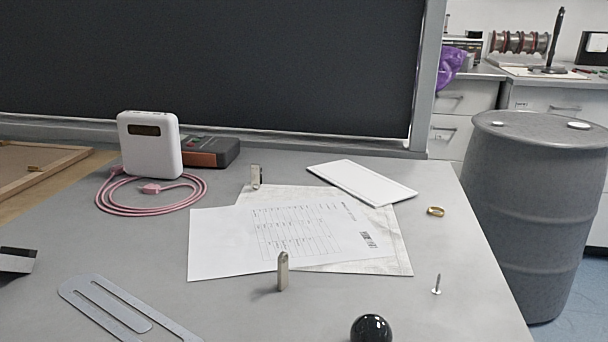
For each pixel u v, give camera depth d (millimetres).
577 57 2173
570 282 1542
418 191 588
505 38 2166
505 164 1407
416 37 704
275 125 801
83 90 837
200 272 400
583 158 1324
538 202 1377
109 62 806
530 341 328
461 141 1970
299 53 744
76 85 835
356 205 538
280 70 760
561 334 1549
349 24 712
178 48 774
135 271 401
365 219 504
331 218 504
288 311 354
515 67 2005
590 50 2106
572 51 2305
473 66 2044
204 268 406
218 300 365
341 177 616
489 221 1491
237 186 590
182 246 444
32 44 816
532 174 1361
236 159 690
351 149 763
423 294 379
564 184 1343
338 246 447
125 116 574
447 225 499
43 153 752
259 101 788
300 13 718
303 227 483
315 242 453
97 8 770
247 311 353
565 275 1496
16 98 867
